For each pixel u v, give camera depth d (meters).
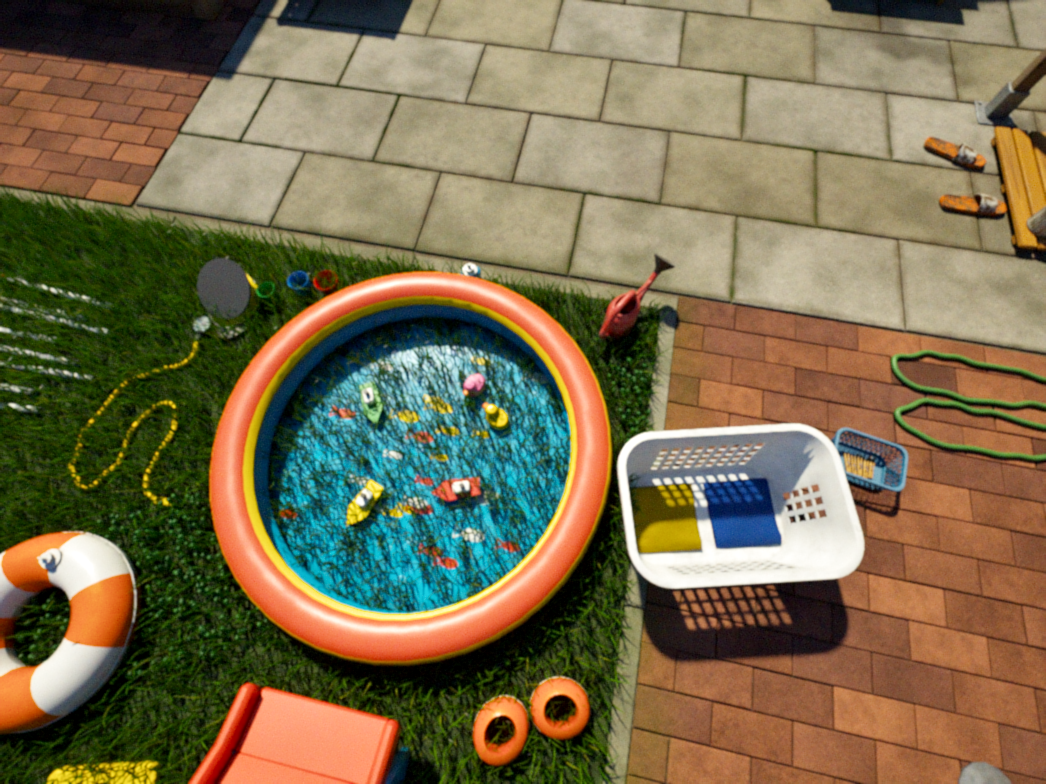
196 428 1.554
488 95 2.155
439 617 1.248
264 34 2.333
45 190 2.003
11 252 1.799
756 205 1.908
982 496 1.489
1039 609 1.374
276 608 1.252
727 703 1.306
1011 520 1.461
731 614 1.383
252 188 1.987
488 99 2.146
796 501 1.402
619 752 1.270
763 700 1.306
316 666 1.353
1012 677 1.315
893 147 2.003
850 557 1.185
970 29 2.254
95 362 1.665
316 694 1.329
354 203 1.949
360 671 1.347
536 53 2.249
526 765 1.262
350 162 2.028
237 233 1.863
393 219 1.916
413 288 1.600
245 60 2.269
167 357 1.710
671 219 1.890
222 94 2.190
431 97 2.159
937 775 1.240
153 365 1.654
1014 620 1.365
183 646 1.321
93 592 1.297
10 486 1.532
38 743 1.279
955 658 1.333
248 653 1.310
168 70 2.254
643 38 2.273
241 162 2.039
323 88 2.192
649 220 1.891
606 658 1.347
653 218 1.894
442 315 1.691
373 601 1.408
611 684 1.324
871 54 2.206
